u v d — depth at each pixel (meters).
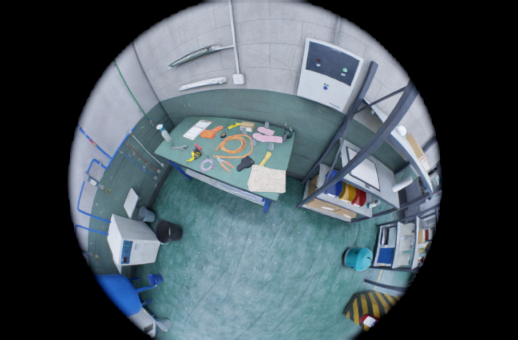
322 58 0.260
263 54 0.405
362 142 0.643
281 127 0.975
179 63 0.465
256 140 0.825
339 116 0.599
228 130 0.970
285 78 0.537
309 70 0.366
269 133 0.907
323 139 0.871
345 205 0.900
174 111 1.184
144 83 0.575
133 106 0.633
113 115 0.394
